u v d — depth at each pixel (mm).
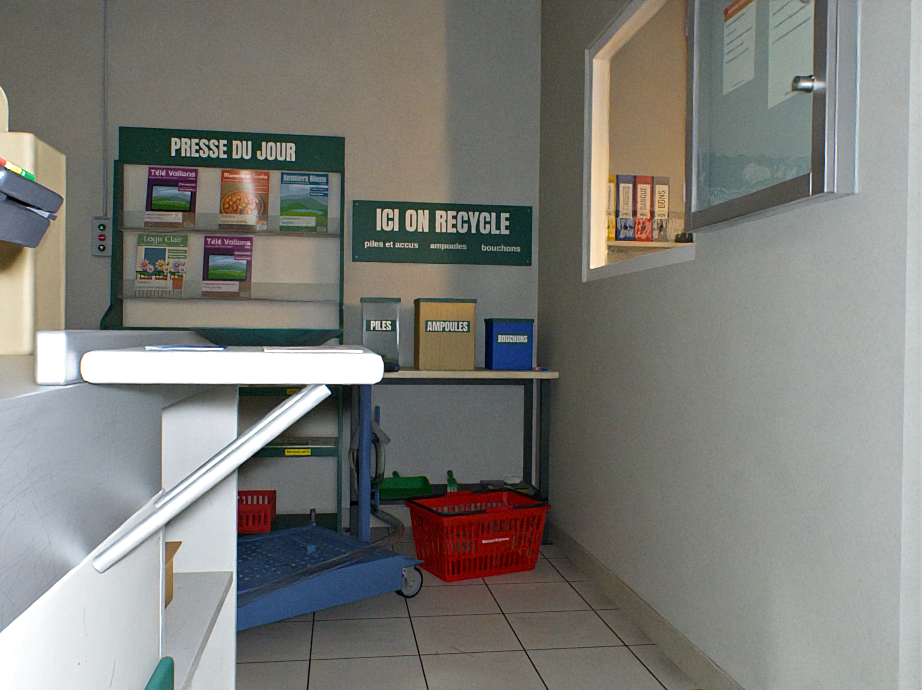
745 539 1845
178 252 3519
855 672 1450
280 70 3619
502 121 3768
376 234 3669
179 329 3307
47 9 3474
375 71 3680
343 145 3624
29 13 3464
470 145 3748
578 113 3178
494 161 3765
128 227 3429
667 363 2293
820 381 1565
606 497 2800
